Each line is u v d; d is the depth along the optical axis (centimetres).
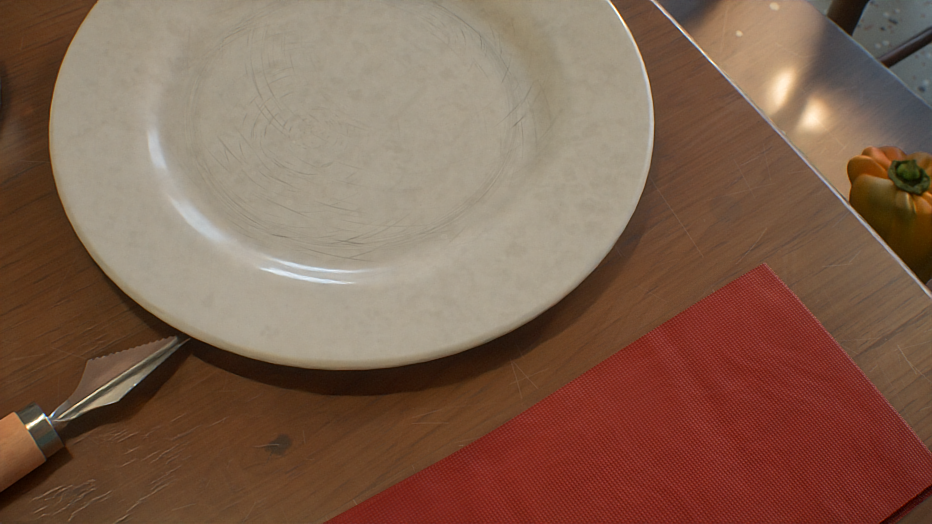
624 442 42.6
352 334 43.0
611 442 42.6
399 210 47.1
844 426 43.4
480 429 43.5
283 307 43.6
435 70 51.0
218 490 41.7
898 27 160.2
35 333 44.5
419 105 50.0
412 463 42.7
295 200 47.1
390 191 47.6
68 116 47.5
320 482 42.1
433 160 48.5
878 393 44.2
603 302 46.6
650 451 42.5
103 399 42.0
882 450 43.0
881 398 44.1
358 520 40.9
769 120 52.1
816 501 41.7
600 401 43.5
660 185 49.8
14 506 40.8
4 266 45.9
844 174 87.6
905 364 45.9
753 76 92.1
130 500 41.3
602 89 49.9
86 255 46.4
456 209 47.3
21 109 50.1
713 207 49.3
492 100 50.3
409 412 43.7
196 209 46.5
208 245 45.1
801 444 42.9
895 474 42.6
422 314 43.7
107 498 41.2
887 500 42.0
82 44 49.5
